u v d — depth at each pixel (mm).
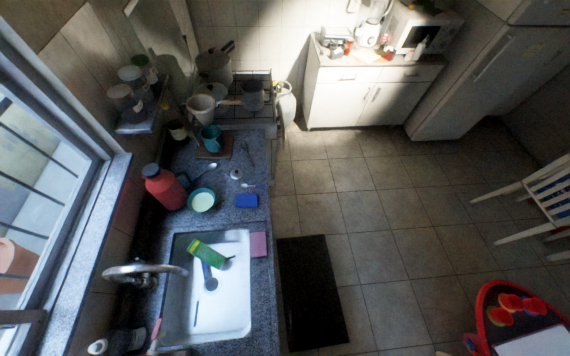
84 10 668
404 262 1743
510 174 2271
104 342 561
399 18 1682
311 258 1719
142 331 711
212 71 1283
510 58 1626
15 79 529
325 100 2036
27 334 505
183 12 1616
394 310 1560
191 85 1372
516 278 1717
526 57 1631
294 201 1988
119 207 782
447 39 1724
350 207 1981
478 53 1637
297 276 1645
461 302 1607
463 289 1656
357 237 1835
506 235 1906
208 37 1921
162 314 799
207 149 1152
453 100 1936
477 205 2054
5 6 455
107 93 690
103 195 737
